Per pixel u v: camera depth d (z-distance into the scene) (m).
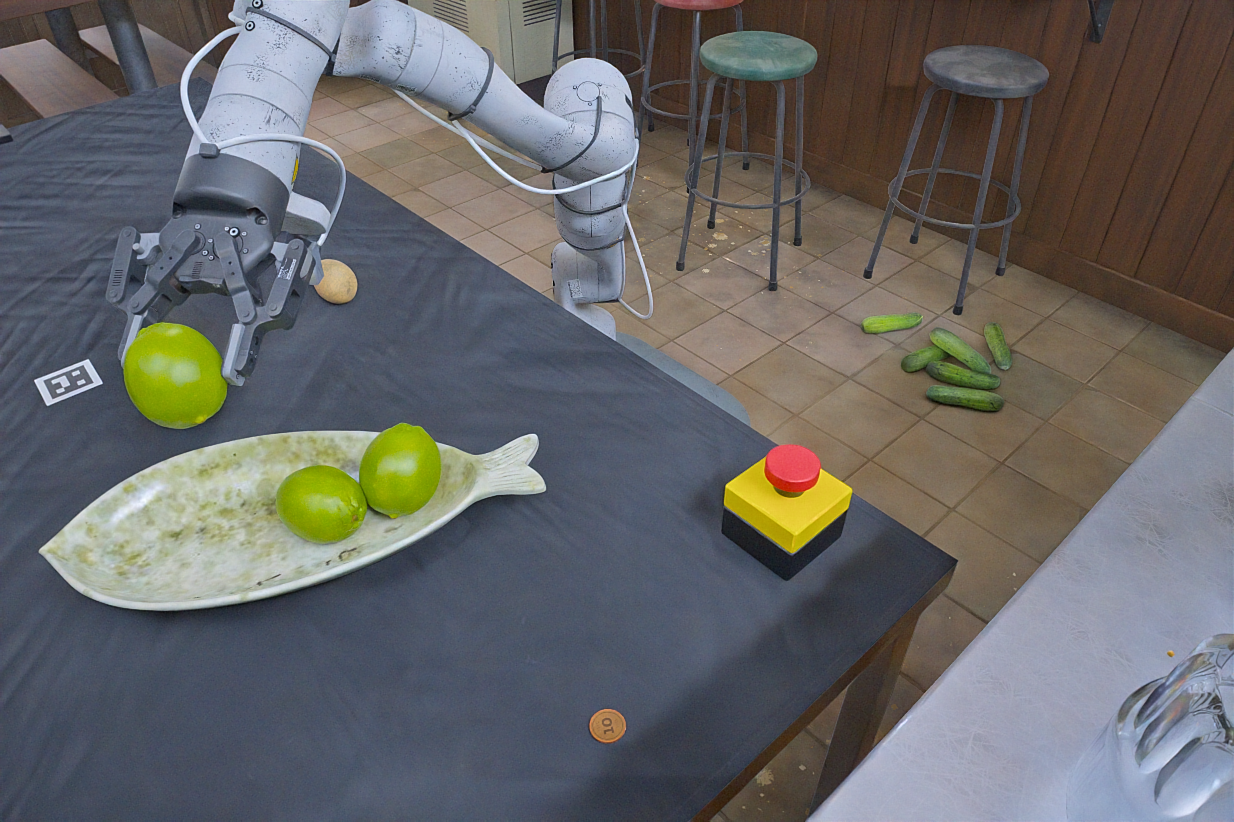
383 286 0.968
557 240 2.587
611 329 1.345
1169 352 2.132
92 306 0.945
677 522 0.692
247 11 0.627
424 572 0.655
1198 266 2.097
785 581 0.645
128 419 0.795
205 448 0.698
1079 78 2.113
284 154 0.621
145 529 0.670
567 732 0.553
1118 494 0.430
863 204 2.751
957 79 1.965
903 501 1.750
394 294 0.955
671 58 3.117
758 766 0.553
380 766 0.536
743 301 2.323
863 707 0.768
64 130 1.343
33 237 1.071
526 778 0.529
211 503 0.691
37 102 1.834
